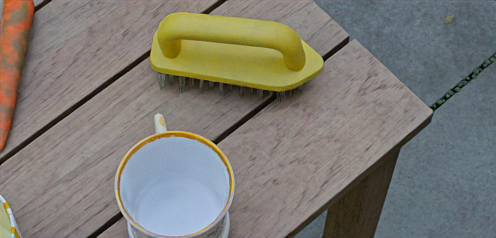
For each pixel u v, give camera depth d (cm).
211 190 100.2
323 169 104.2
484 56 206.8
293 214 102.0
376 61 109.9
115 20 111.5
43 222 101.1
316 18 112.1
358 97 107.9
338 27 111.6
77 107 107.8
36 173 103.4
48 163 103.9
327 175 104.0
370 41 207.7
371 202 120.5
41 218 101.3
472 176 195.1
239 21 101.7
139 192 99.5
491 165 196.2
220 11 112.2
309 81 108.6
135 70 108.8
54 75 108.3
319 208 102.5
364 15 210.4
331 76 109.0
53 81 108.0
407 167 195.7
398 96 108.1
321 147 105.3
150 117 106.4
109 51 109.7
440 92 203.0
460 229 190.4
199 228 98.8
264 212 102.1
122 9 112.1
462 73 205.0
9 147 104.6
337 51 112.0
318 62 105.3
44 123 105.9
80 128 105.7
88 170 103.7
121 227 101.1
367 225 127.0
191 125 106.1
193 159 98.0
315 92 108.1
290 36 101.8
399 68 205.1
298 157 104.8
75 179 103.2
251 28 101.3
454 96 202.6
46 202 102.0
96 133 105.5
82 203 102.1
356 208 120.3
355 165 104.5
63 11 111.8
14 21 107.6
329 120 106.7
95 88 107.8
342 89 108.3
